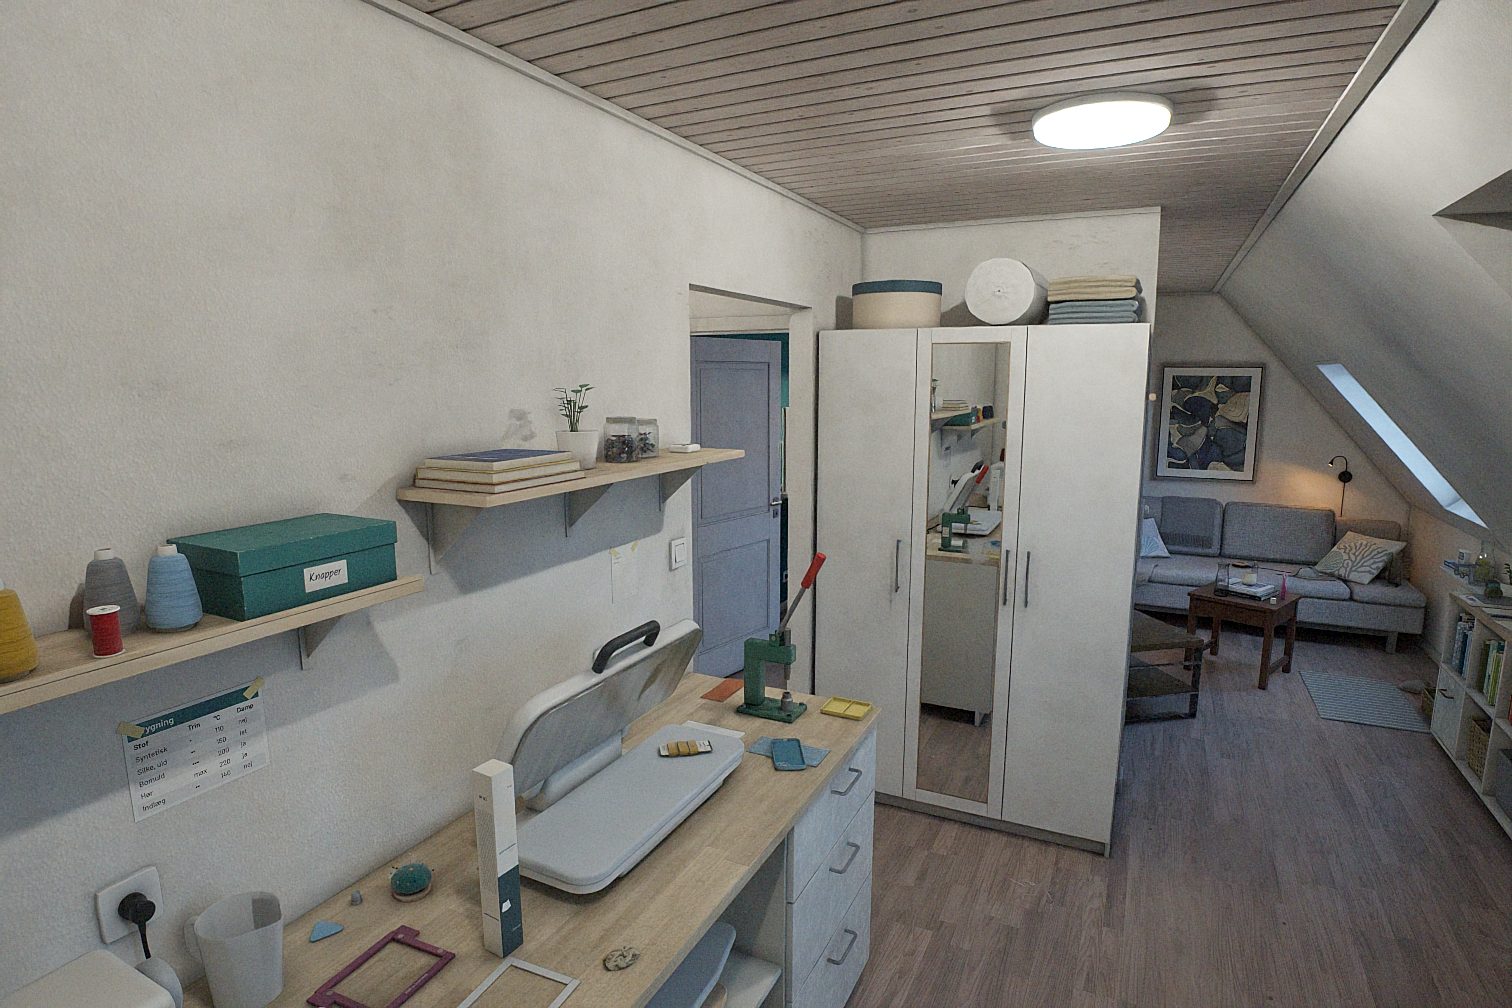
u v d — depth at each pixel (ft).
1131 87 6.059
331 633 4.604
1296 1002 7.521
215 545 3.590
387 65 4.657
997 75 5.866
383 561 4.164
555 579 6.367
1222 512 20.196
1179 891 9.292
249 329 4.055
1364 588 17.247
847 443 10.771
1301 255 11.088
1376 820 10.664
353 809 4.804
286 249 4.200
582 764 5.641
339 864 4.734
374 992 3.941
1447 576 16.414
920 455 10.338
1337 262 9.886
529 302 5.889
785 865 5.839
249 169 3.987
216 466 3.955
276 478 4.245
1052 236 11.031
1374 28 4.869
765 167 8.568
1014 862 9.941
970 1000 7.691
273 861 4.349
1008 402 9.759
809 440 10.935
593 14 4.863
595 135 6.421
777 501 16.885
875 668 11.027
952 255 11.676
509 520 5.861
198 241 3.795
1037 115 6.675
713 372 15.048
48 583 3.336
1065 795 10.080
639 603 7.459
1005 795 10.434
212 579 3.602
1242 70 5.650
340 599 3.869
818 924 6.410
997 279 9.731
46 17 3.160
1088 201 10.130
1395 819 10.670
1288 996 7.603
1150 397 8.990
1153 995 7.689
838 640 11.222
